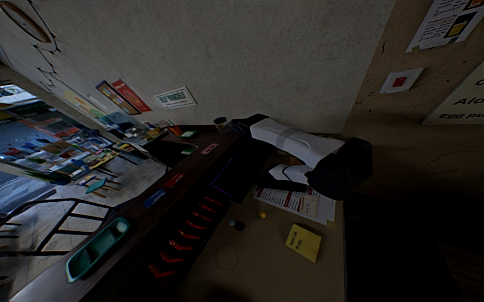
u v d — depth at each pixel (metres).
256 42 0.528
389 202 1.029
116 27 0.738
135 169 2.710
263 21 0.467
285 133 0.242
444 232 0.818
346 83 0.520
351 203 1.096
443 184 0.723
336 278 0.295
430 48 0.371
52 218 2.057
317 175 0.204
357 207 1.060
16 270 1.431
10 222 2.292
